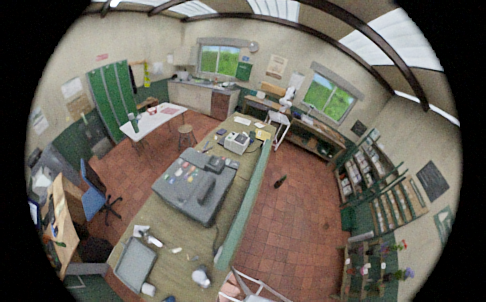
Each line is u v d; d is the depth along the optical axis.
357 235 1.302
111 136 1.483
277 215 1.610
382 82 0.980
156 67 1.868
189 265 0.391
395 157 0.990
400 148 0.877
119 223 0.847
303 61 1.745
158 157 1.781
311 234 1.449
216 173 0.663
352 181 1.906
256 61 2.116
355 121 2.049
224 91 2.380
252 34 1.630
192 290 0.296
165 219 0.518
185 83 2.477
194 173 0.624
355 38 0.611
